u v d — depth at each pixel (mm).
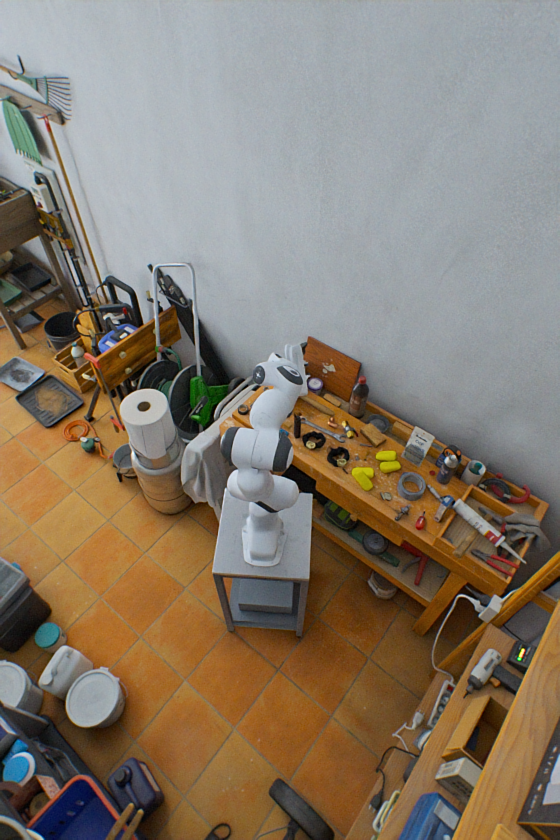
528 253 1509
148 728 2303
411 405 2267
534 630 1994
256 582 2472
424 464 2172
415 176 1585
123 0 1864
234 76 1771
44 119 2596
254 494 1519
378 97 1494
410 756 2063
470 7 1208
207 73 1840
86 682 2235
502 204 1466
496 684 1578
